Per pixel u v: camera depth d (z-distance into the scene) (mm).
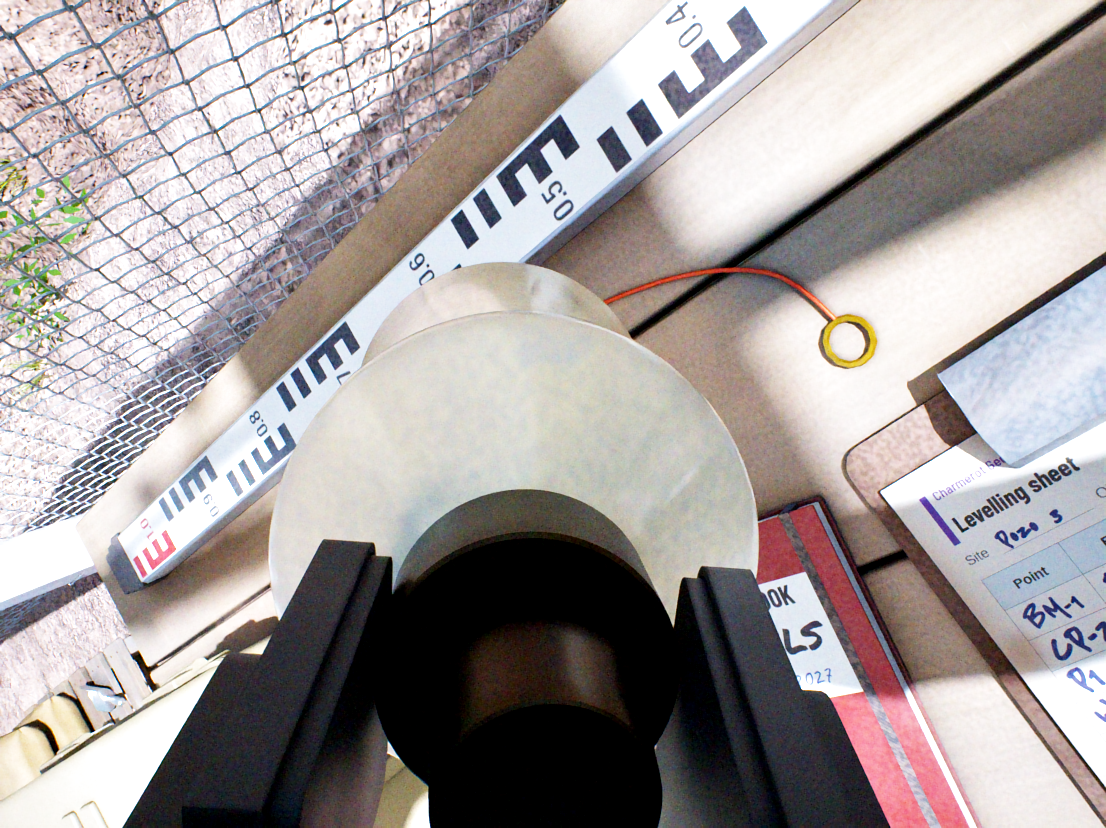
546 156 445
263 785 60
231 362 667
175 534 721
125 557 773
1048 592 385
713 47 386
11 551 1872
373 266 563
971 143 364
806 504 438
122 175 920
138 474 778
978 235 371
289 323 620
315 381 582
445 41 1026
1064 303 345
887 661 423
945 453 394
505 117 483
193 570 767
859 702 436
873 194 389
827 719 85
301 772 63
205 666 531
